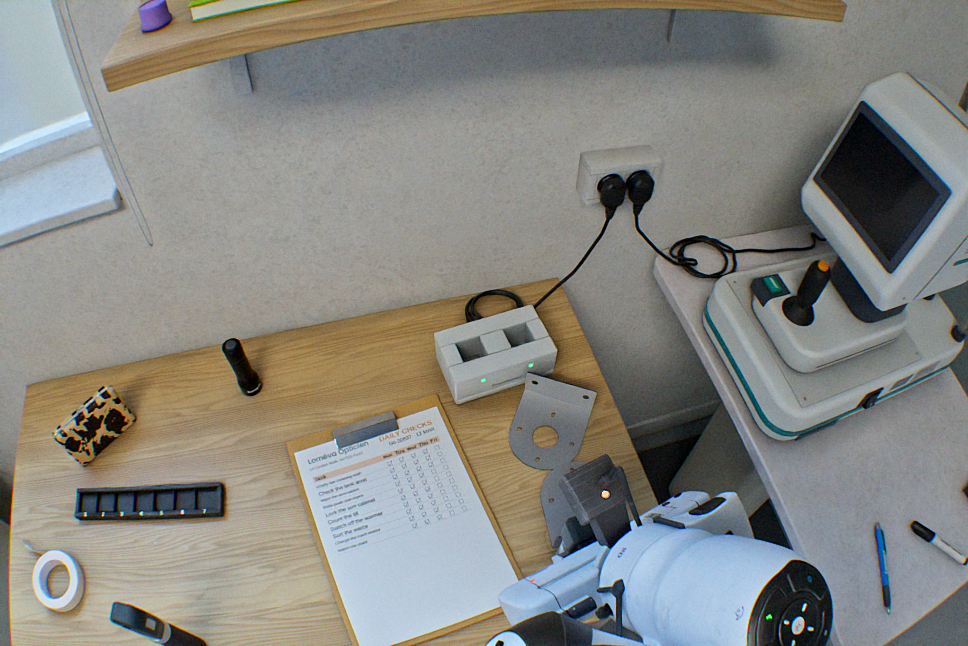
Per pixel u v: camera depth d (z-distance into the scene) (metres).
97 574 0.673
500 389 0.880
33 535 0.694
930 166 0.520
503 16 0.661
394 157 0.781
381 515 0.759
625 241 1.028
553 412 0.864
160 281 0.820
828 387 0.735
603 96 0.786
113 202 0.671
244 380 0.848
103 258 0.754
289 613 0.672
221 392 0.877
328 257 0.883
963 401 0.807
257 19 0.403
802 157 0.973
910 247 0.553
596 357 1.289
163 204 0.725
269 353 0.925
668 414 1.615
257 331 0.959
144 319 0.866
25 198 0.678
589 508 0.455
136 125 0.627
